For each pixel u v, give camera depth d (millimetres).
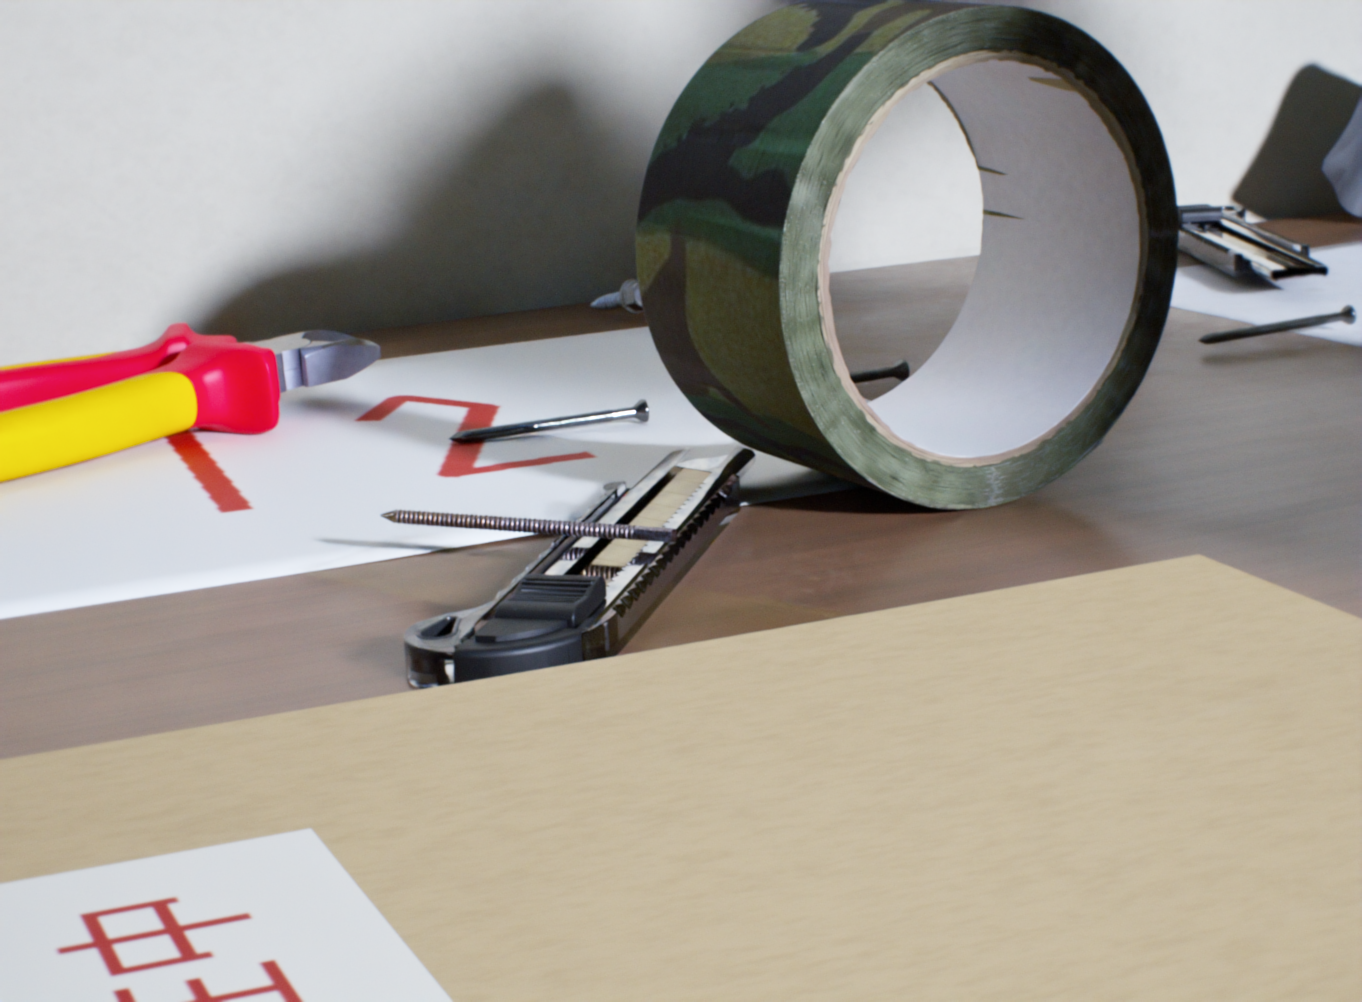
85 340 739
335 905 294
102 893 300
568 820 318
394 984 272
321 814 324
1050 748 335
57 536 538
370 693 427
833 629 392
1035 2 854
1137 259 537
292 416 647
